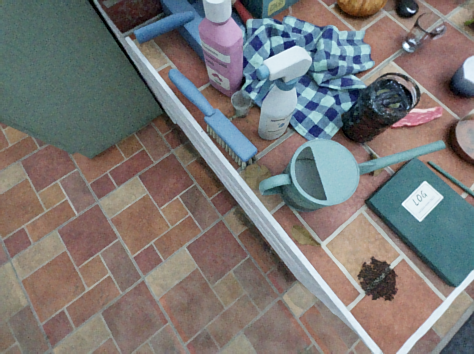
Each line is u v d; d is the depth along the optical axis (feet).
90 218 3.364
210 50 1.290
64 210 3.394
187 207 3.428
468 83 1.531
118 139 3.685
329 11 1.897
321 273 1.312
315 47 1.581
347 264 1.328
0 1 1.636
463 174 1.496
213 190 3.508
